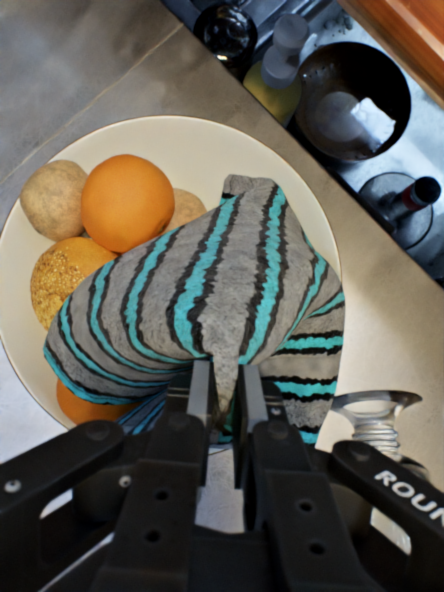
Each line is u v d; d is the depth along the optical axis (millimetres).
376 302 377
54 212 272
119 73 377
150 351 176
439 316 381
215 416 142
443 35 204
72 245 275
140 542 68
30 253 308
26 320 302
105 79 376
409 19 204
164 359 178
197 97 381
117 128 303
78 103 372
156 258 225
